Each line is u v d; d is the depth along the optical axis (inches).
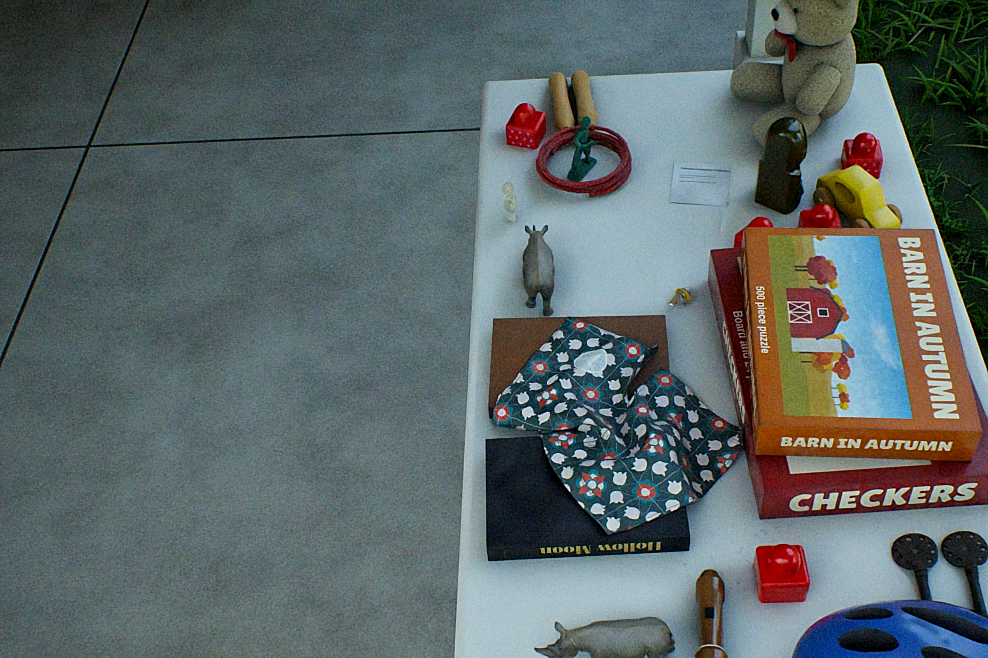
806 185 62.30
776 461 47.77
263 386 94.09
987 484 47.06
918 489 47.16
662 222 61.12
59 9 135.60
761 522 48.38
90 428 92.38
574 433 50.65
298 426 91.04
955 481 46.83
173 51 127.98
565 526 47.61
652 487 48.39
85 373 96.42
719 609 44.77
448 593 80.16
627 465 48.24
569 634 43.40
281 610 80.17
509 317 57.27
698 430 51.69
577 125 67.16
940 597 45.52
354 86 121.18
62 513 86.98
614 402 52.00
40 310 101.85
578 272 59.05
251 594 81.18
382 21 129.13
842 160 62.98
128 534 85.30
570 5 128.67
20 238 108.54
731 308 53.70
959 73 114.63
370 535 83.78
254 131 117.15
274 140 115.93
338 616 79.55
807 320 50.23
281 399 93.03
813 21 59.59
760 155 64.23
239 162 113.94
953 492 47.40
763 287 51.74
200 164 114.15
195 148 115.94
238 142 116.11
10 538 85.78
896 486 46.95
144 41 129.74
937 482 46.84
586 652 44.99
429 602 79.79
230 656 78.08
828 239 53.50
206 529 85.12
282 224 107.30
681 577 46.90
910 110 112.16
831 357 48.74
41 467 90.07
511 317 57.26
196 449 90.20
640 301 57.38
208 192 111.16
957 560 46.56
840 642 39.85
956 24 118.02
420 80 121.09
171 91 122.87
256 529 84.81
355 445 89.39
